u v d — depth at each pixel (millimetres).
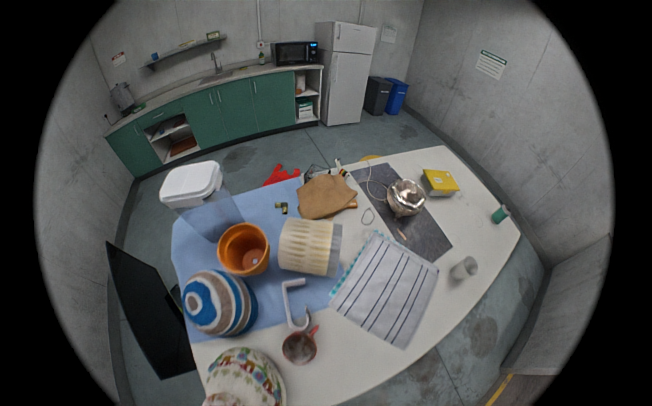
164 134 1412
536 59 588
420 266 515
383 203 671
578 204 625
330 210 595
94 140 747
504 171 1627
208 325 266
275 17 1301
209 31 1116
